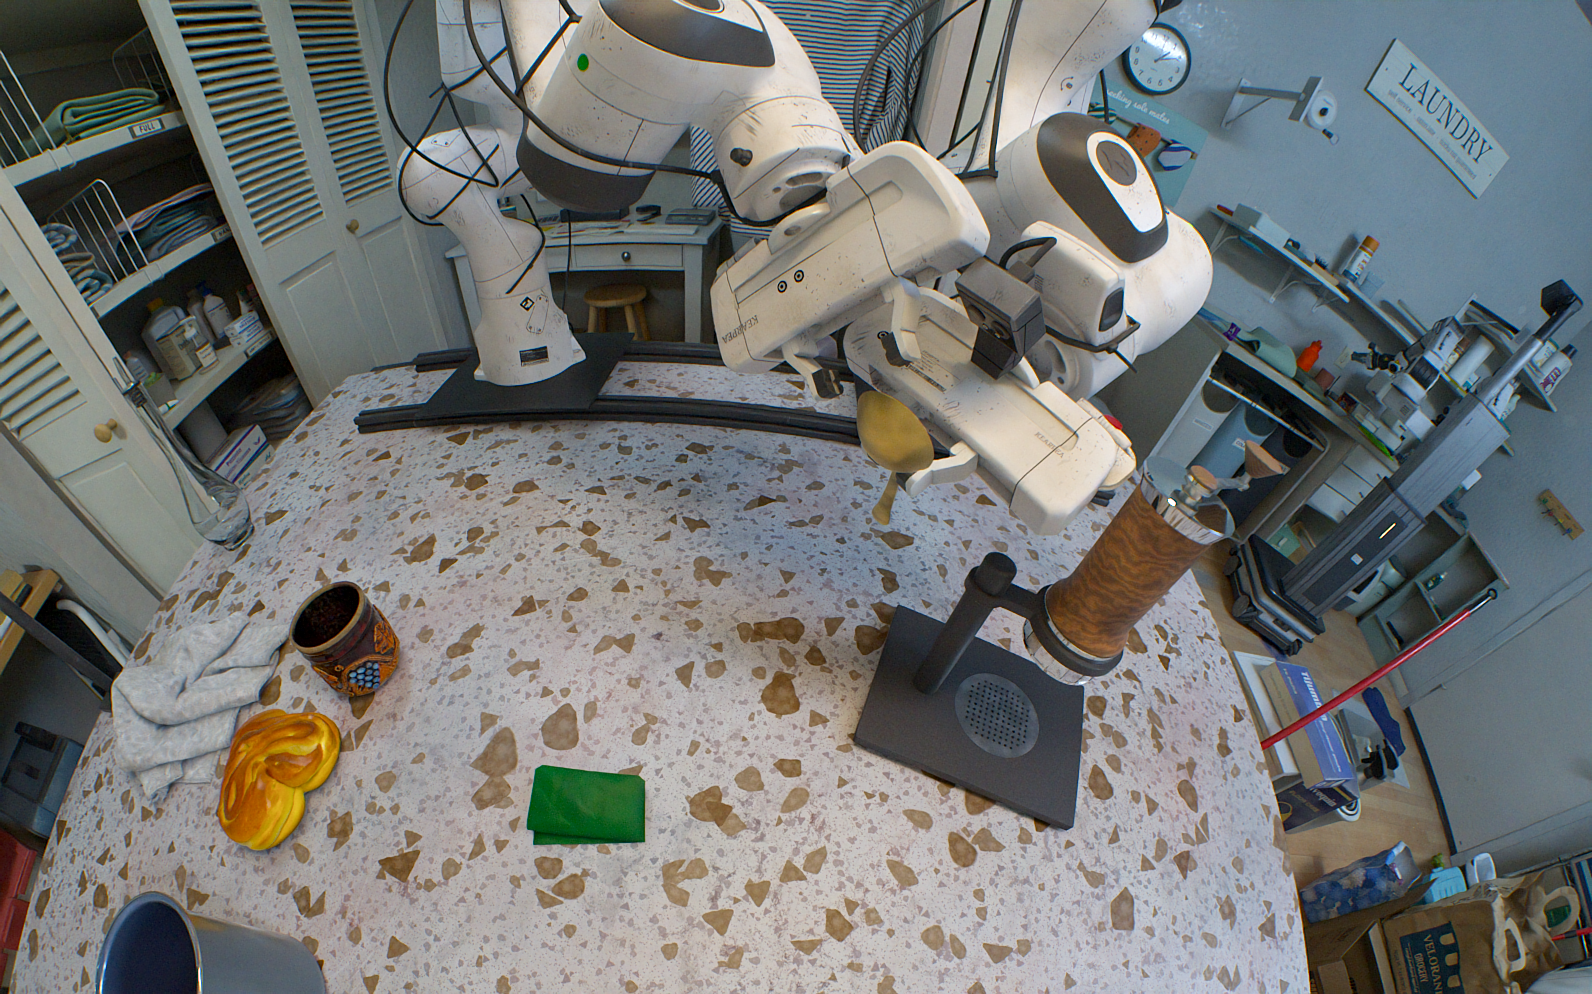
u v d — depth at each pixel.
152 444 0.466
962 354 0.269
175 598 0.517
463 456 0.640
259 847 0.372
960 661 0.510
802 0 0.429
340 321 1.016
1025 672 0.512
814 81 0.180
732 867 0.426
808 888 0.422
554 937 0.391
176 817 0.393
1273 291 1.084
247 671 0.461
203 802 0.404
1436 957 0.635
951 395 0.270
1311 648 1.761
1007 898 0.427
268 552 0.554
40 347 0.240
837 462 0.667
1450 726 1.388
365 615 0.410
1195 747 0.513
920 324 0.278
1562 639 0.722
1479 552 1.111
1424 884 0.783
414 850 0.410
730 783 0.457
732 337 0.308
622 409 0.665
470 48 0.227
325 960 0.361
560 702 0.479
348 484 0.615
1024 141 0.174
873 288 0.232
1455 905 0.591
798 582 0.560
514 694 0.480
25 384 0.264
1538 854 0.828
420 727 0.459
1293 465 1.438
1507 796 1.027
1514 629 0.971
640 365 0.769
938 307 0.265
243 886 0.376
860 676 0.513
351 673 0.422
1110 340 0.222
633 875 0.417
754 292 0.280
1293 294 1.047
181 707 0.398
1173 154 0.804
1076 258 0.181
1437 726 1.472
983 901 0.425
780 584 0.557
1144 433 1.628
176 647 0.467
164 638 0.487
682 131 0.203
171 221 0.471
